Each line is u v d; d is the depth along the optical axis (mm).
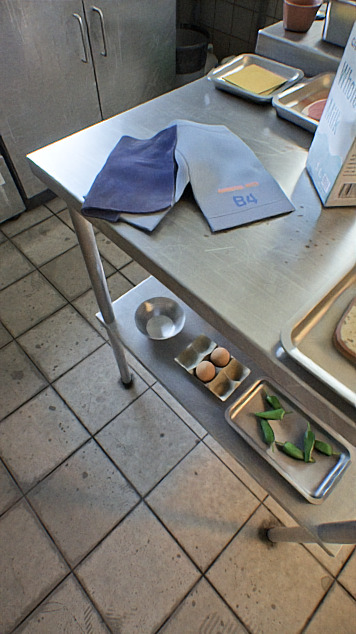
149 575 924
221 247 406
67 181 471
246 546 962
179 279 379
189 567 935
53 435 1121
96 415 1159
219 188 459
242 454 697
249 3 1998
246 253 401
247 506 1016
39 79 1307
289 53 655
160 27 1517
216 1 2131
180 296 395
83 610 884
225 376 763
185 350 800
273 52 675
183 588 910
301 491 642
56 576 921
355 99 363
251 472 680
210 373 742
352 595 906
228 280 379
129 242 412
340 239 416
